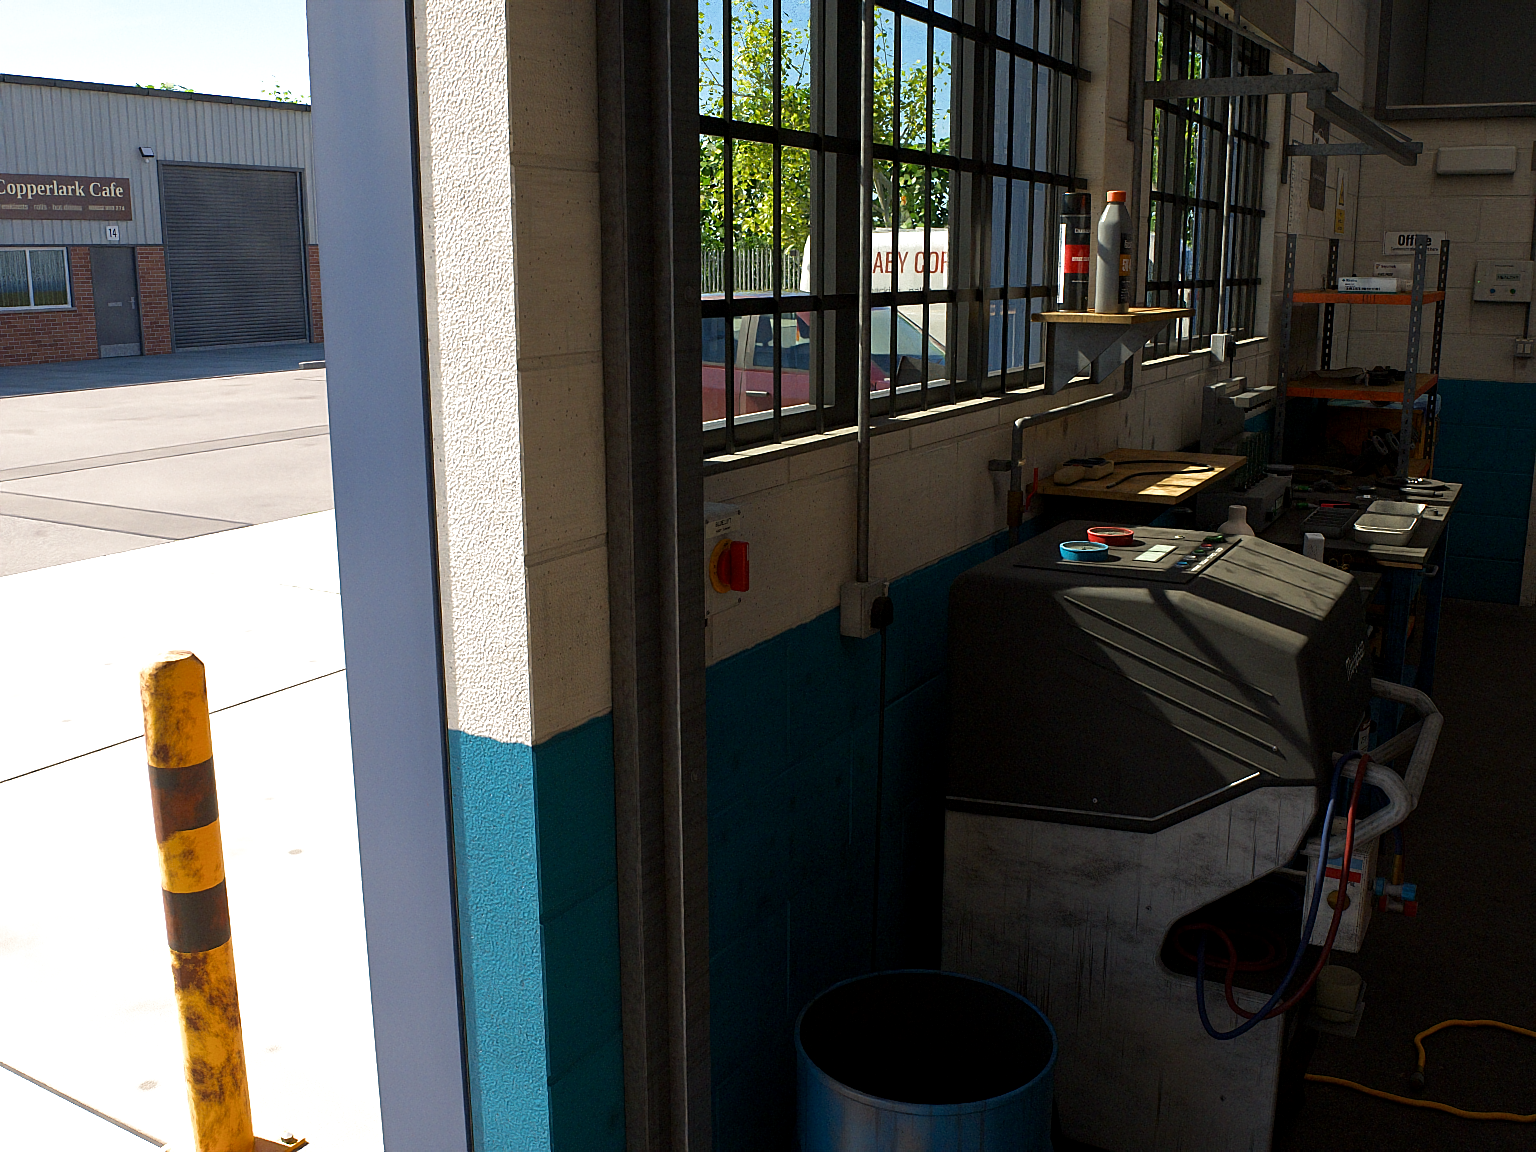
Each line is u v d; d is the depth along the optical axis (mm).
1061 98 3320
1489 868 3953
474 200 1565
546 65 1560
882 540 2466
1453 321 6937
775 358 2146
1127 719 2314
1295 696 2168
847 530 2342
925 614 2670
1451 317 6938
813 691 2296
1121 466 3351
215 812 2541
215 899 2552
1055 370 3106
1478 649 6222
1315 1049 3047
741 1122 2237
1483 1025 3119
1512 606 7004
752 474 2052
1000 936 2522
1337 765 2182
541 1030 1758
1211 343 4490
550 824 1717
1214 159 4681
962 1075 2264
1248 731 2216
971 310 2906
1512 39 8995
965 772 2484
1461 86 9202
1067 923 2450
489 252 1567
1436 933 3571
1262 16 4691
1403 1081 2916
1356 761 2191
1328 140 6102
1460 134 6759
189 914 2528
